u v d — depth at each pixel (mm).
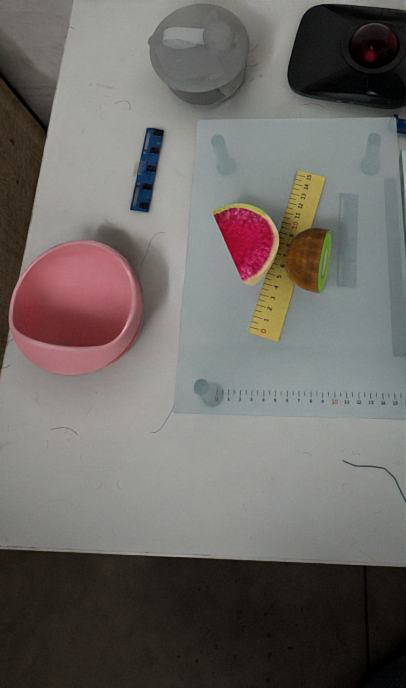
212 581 1201
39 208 745
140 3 861
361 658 1135
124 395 649
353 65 757
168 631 1173
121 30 844
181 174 749
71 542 597
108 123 786
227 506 600
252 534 589
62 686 1151
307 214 635
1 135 1202
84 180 755
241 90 791
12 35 1120
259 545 585
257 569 1204
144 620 1183
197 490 608
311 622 1163
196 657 1154
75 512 608
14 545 600
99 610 1195
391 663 1106
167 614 1185
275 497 600
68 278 694
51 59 1183
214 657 1152
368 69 752
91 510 607
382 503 591
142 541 593
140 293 647
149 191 740
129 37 839
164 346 667
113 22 851
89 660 1164
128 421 638
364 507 591
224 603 1185
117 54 829
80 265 694
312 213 635
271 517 593
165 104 791
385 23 776
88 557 1233
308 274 564
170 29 718
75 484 618
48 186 756
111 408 645
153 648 1164
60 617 1195
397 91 742
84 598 1205
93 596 1206
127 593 1203
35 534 602
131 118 786
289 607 1175
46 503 613
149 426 635
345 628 1155
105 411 644
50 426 642
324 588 1183
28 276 659
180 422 634
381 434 616
